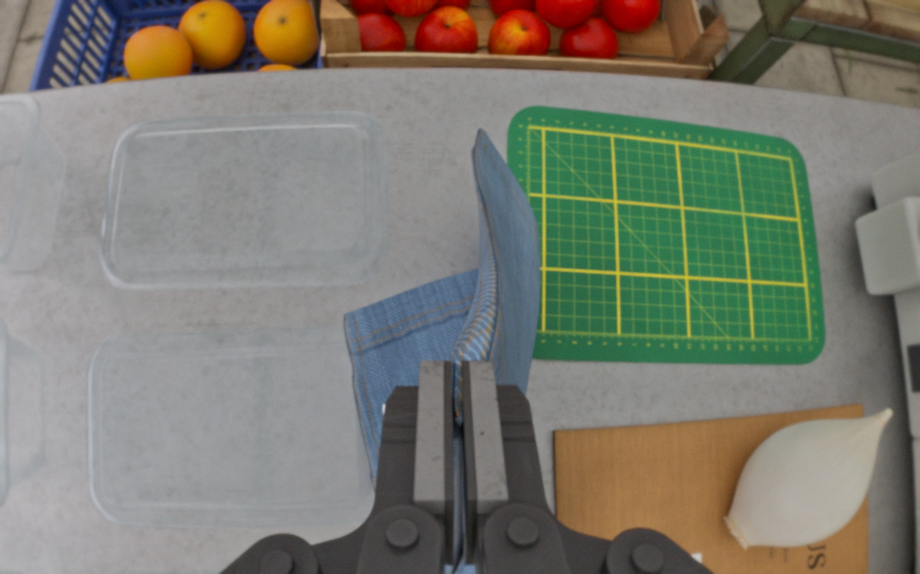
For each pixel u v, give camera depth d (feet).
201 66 2.406
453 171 1.179
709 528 1.037
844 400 1.135
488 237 0.547
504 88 1.234
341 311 1.096
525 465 0.312
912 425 1.078
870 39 1.358
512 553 0.247
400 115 1.199
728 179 1.221
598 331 1.117
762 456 0.957
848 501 0.834
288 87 1.196
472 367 0.366
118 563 0.946
